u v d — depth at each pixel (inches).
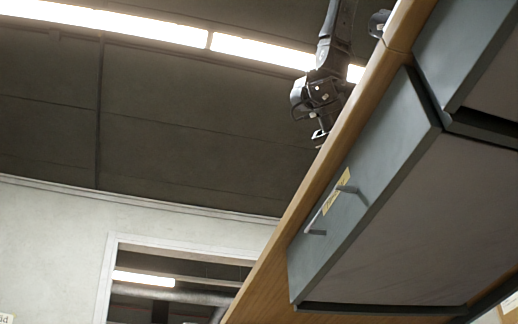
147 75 147.94
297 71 149.11
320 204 30.48
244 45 107.62
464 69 17.09
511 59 16.50
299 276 31.89
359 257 28.03
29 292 111.85
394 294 32.96
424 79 21.14
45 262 119.59
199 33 104.95
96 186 180.35
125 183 190.40
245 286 42.32
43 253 121.26
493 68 16.88
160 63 144.53
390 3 129.72
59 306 112.23
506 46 16.02
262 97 157.24
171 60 143.86
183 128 167.16
